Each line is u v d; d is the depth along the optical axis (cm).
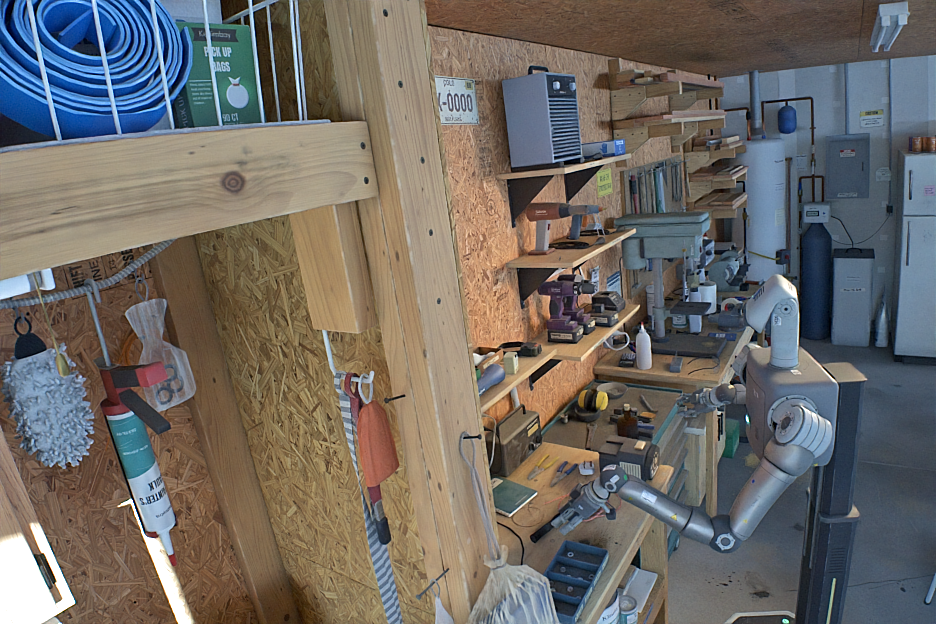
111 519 102.0
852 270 470.5
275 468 120.0
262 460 122.1
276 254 98.3
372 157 67.8
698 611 240.6
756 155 474.1
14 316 87.8
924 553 245.6
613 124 301.1
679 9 191.6
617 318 242.3
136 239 45.6
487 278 206.8
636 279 336.1
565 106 202.5
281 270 98.8
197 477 117.1
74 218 41.4
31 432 68.7
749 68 447.4
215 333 115.7
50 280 59.2
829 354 477.9
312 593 128.5
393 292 73.0
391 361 77.0
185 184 48.9
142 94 51.3
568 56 254.5
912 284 416.3
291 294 99.2
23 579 63.0
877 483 302.6
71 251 41.3
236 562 125.3
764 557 265.3
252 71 68.3
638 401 257.8
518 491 188.1
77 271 96.1
